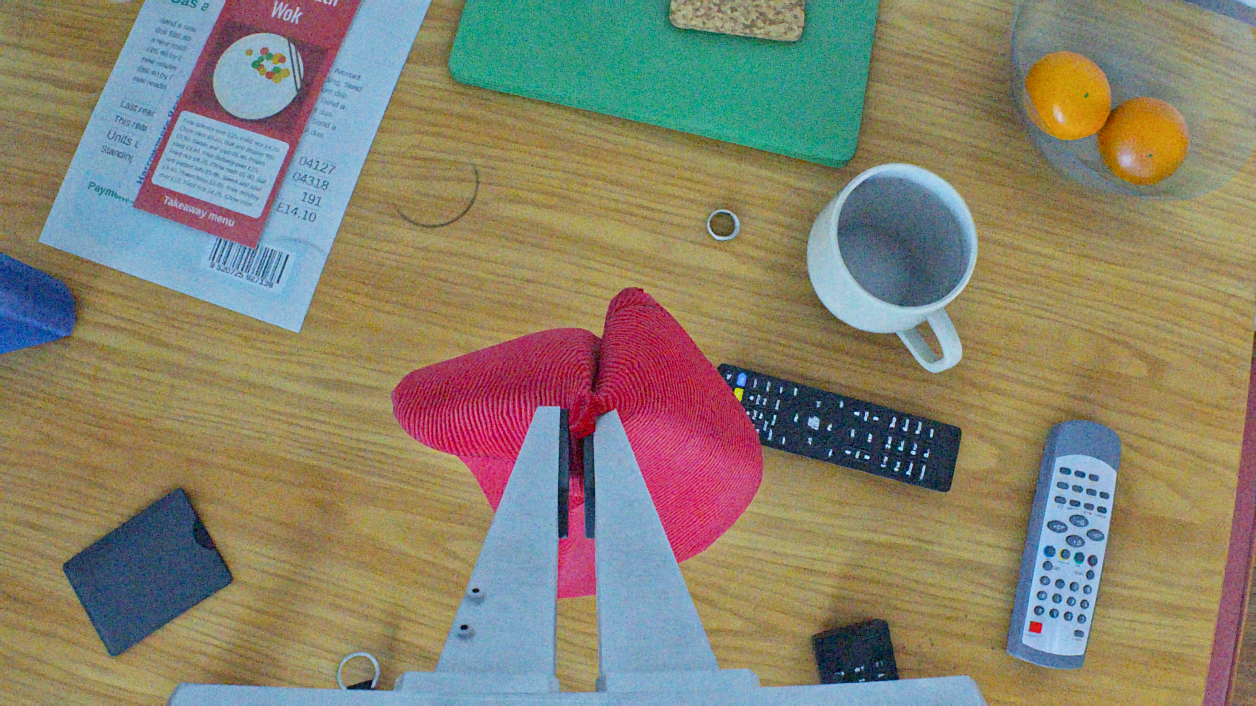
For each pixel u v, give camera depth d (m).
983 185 0.692
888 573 0.640
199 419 0.628
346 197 0.659
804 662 0.627
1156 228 0.696
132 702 0.593
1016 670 0.634
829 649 0.608
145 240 0.645
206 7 0.677
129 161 0.654
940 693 0.115
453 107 0.676
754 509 0.642
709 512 0.309
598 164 0.675
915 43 0.708
